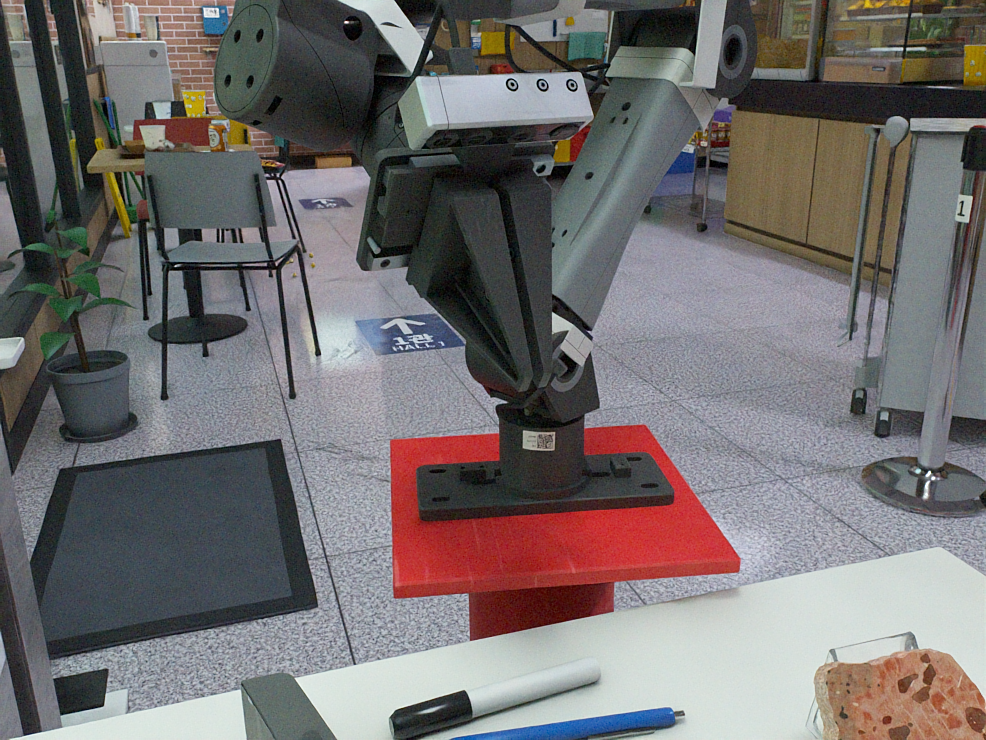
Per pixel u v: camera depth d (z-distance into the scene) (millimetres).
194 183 2830
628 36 690
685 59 650
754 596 617
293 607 1894
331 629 1837
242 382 3210
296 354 3497
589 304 640
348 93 465
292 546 2125
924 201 2462
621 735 491
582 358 630
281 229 5939
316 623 1857
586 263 628
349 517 2273
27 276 3336
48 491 2436
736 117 5358
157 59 6335
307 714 426
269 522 2235
